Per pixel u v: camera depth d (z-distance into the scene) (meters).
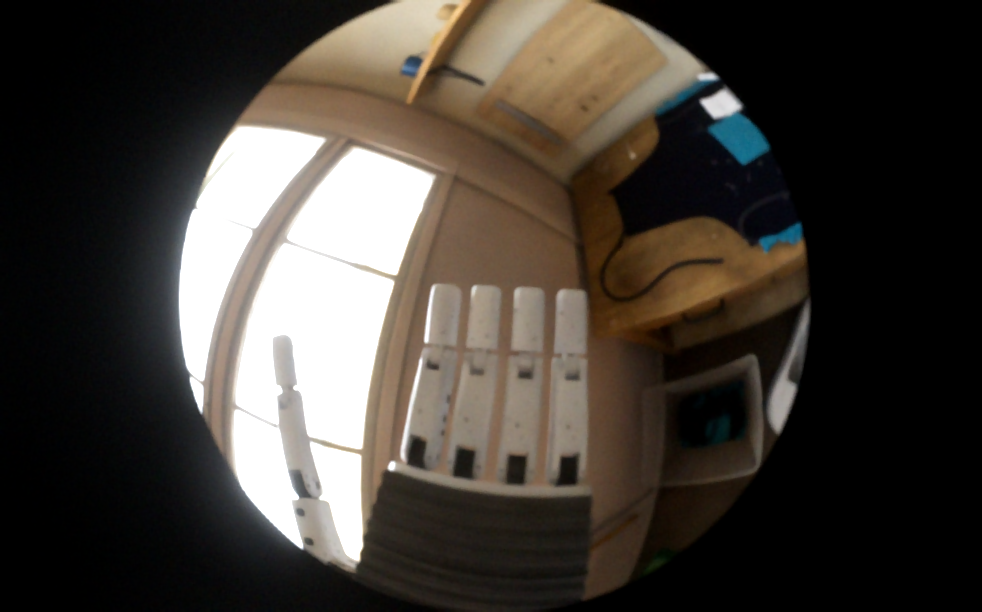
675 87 0.392
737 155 0.257
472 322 0.100
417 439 0.080
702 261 0.372
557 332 0.098
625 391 0.743
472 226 0.601
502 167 0.786
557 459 0.070
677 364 0.935
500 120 0.724
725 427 0.519
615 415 0.670
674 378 0.924
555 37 0.367
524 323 0.097
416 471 0.063
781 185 0.148
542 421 0.513
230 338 0.205
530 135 0.776
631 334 0.646
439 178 0.603
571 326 0.095
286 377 0.075
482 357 0.098
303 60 0.283
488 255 0.596
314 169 0.385
